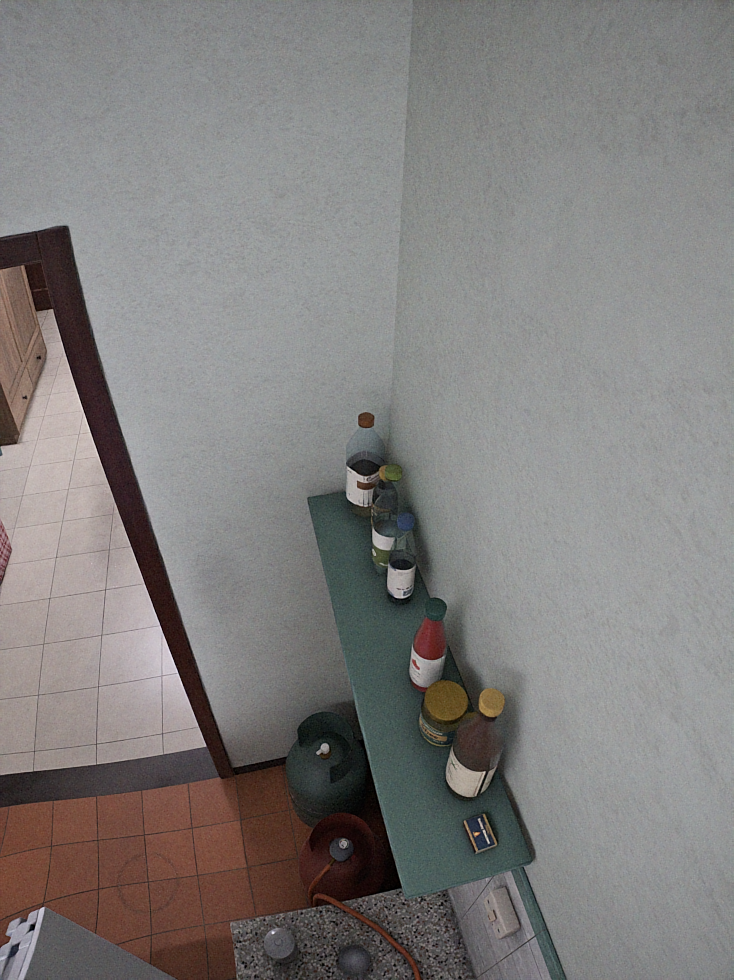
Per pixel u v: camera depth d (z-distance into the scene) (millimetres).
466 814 948
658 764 570
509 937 1065
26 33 798
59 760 2457
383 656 1160
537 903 927
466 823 925
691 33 389
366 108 985
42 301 5544
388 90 972
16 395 4026
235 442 1378
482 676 1054
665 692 549
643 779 599
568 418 651
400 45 922
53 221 966
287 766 2148
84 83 840
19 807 2274
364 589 1280
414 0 870
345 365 1316
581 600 680
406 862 889
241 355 1238
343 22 876
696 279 437
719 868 482
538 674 823
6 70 815
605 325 562
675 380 481
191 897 2094
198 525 1518
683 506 494
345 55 914
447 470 1075
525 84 614
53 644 2900
